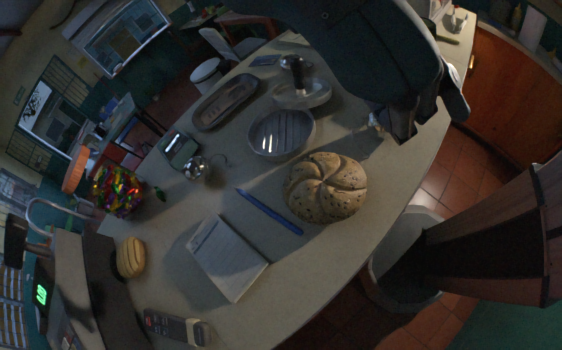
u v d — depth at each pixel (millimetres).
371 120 238
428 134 238
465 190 866
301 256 234
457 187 898
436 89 67
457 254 397
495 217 250
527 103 388
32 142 1438
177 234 313
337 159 223
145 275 300
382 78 60
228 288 231
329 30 55
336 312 883
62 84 1531
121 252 289
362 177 210
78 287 190
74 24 1078
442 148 1030
